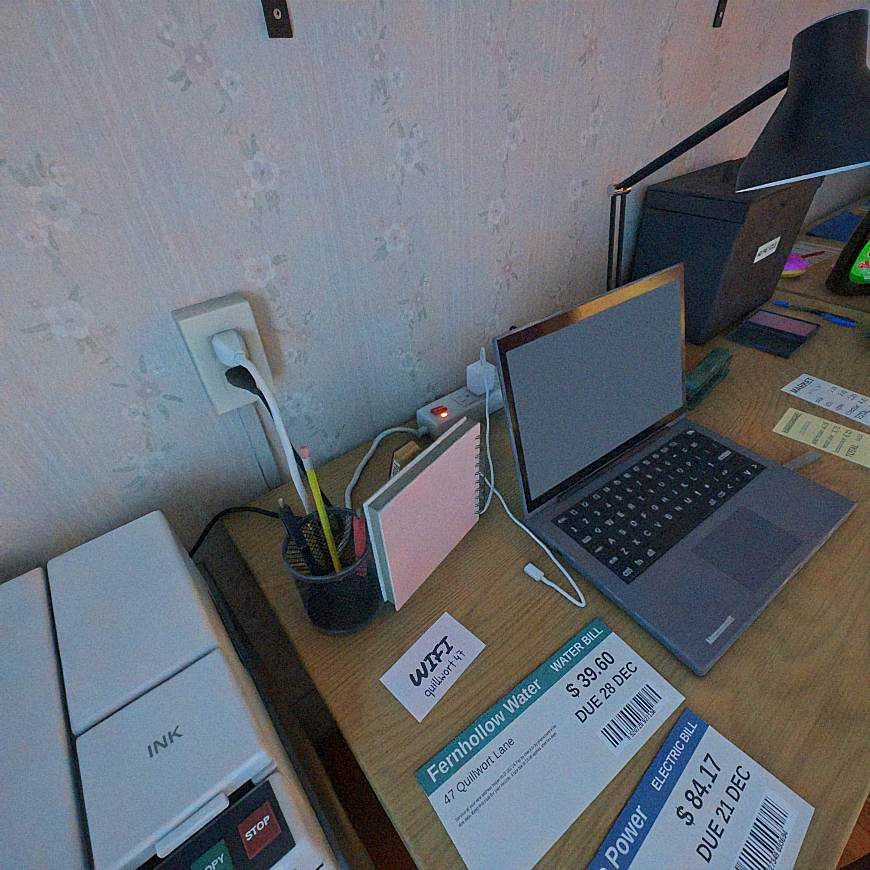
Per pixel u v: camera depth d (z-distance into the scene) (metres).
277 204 0.482
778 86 0.470
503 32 0.550
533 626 0.452
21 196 0.363
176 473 0.551
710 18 0.765
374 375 0.671
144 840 0.265
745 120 0.982
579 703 0.395
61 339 0.421
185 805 0.276
